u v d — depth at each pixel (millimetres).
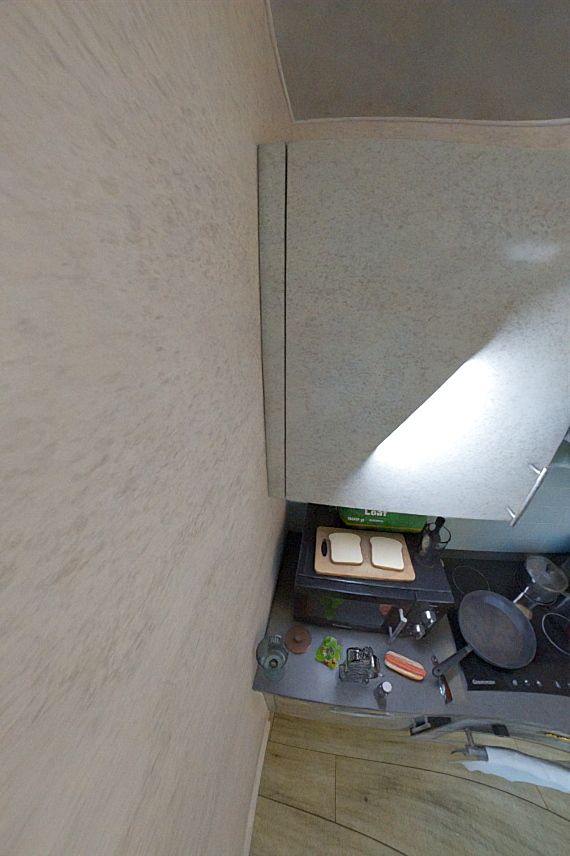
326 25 276
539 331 352
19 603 87
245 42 218
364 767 823
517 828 701
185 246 198
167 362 197
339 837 677
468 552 994
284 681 609
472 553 987
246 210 315
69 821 106
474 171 276
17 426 91
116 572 153
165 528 210
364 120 463
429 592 614
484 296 349
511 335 365
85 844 117
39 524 102
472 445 465
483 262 328
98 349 131
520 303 341
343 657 668
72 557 120
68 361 114
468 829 694
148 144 131
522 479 477
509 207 286
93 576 133
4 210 71
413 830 689
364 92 384
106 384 140
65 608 112
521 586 805
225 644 376
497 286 339
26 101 71
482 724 528
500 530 925
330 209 337
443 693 548
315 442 526
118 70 99
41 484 103
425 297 368
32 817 91
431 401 442
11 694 80
